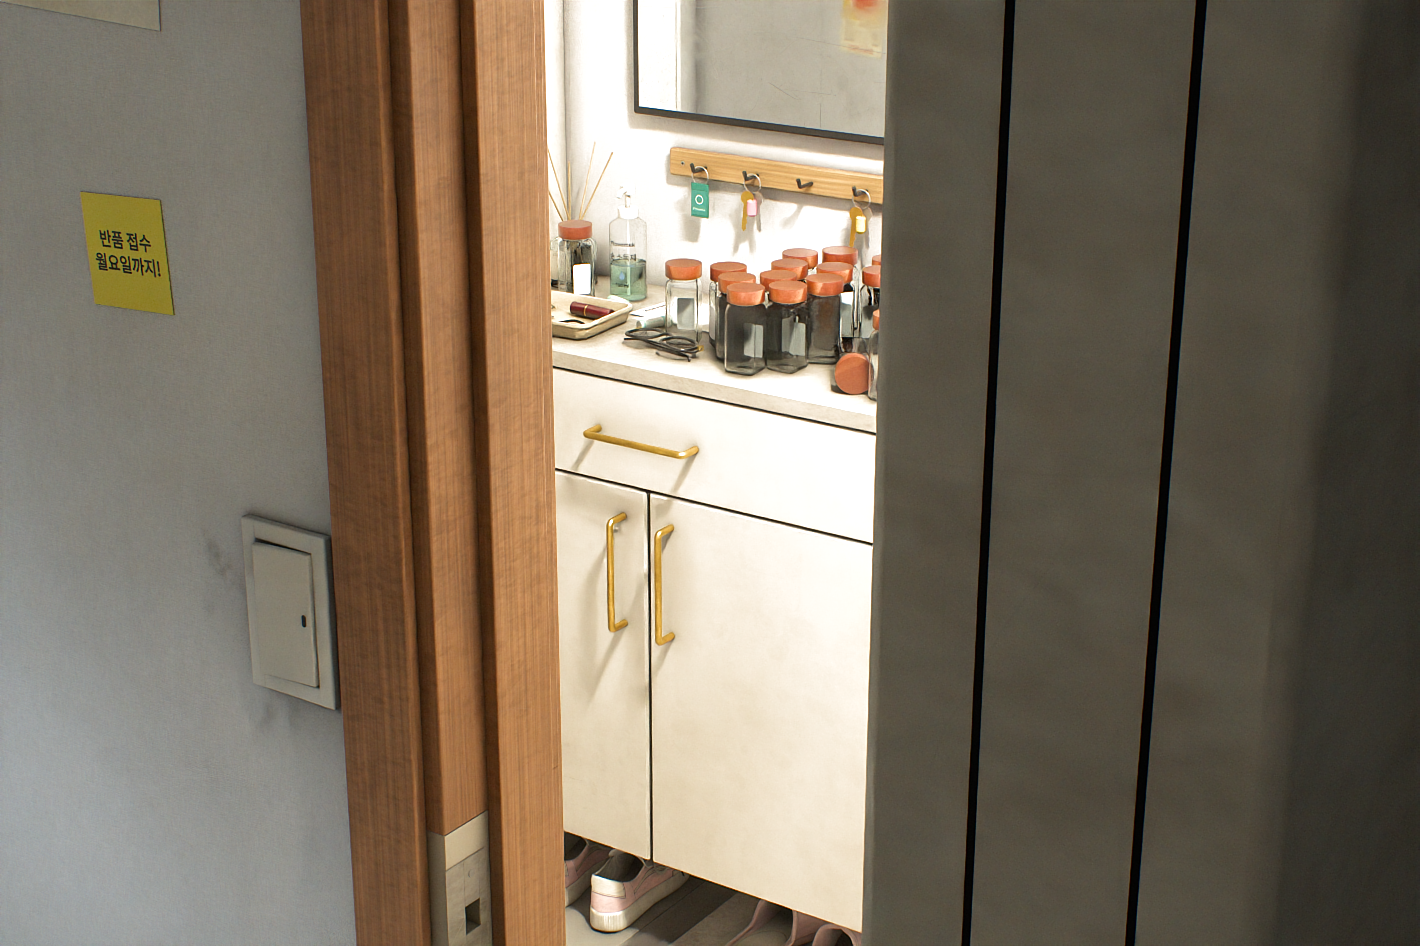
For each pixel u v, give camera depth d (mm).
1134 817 172
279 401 1416
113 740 1615
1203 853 170
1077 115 158
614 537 3107
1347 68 147
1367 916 193
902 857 186
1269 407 156
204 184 1398
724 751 3106
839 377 2871
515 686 1459
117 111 1423
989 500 171
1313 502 158
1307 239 151
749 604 3007
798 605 2960
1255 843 167
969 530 173
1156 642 167
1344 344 156
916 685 180
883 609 180
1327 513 160
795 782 3050
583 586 3166
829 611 2934
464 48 1307
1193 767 168
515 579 1436
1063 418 166
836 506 2880
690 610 3068
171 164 1409
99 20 1409
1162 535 164
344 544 1404
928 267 169
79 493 1556
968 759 179
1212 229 155
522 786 1487
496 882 1495
